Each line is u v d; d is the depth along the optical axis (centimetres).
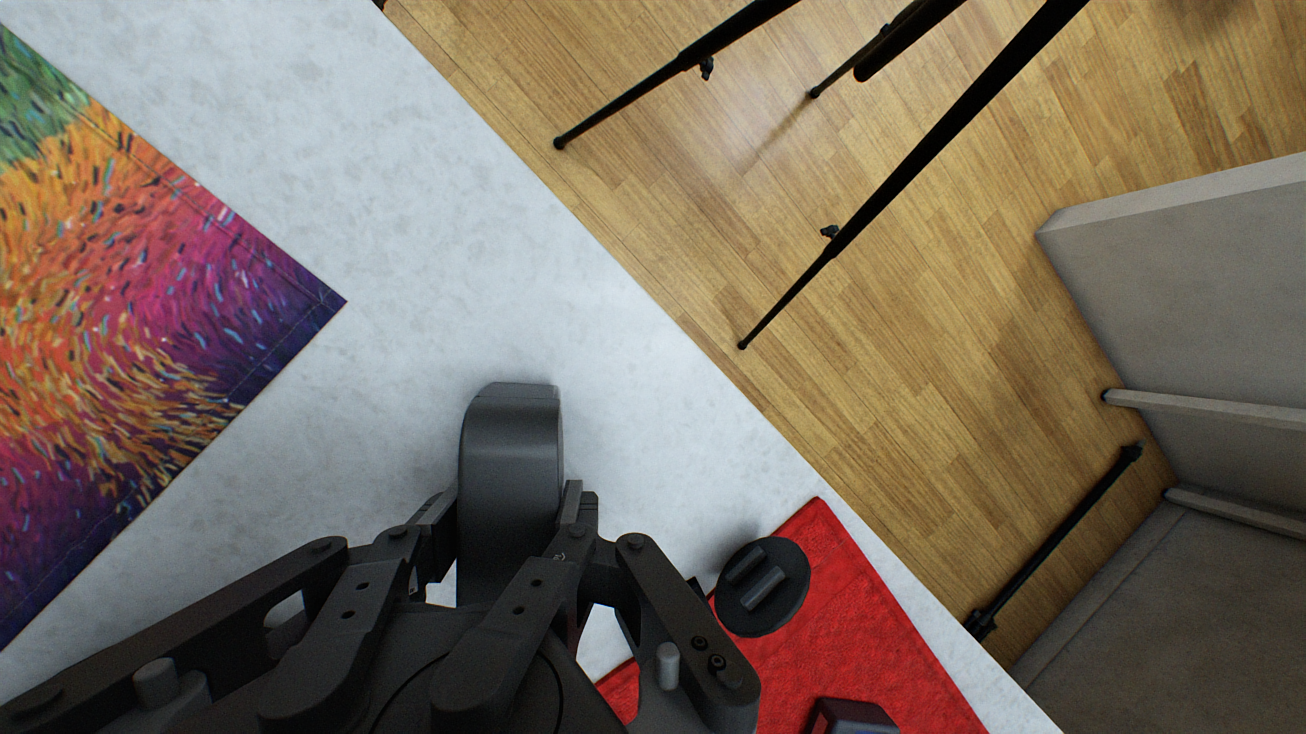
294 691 6.4
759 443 24.6
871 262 107.4
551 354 21.4
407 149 18.6
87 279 17.0
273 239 18.2
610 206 92.1
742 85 93.8
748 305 102.4
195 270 17.7
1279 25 122.3
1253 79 123.5
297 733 6.1
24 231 16.4
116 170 16.7
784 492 25.5
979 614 132.5
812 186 100.9
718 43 47.7
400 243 19.2
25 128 15.9
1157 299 106.2
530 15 83.2
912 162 43.9
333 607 8.5
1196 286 98.0
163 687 7.5
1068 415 129.6
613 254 93.9
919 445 119.7
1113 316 117.8
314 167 18.0
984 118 107.4
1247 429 114.7
